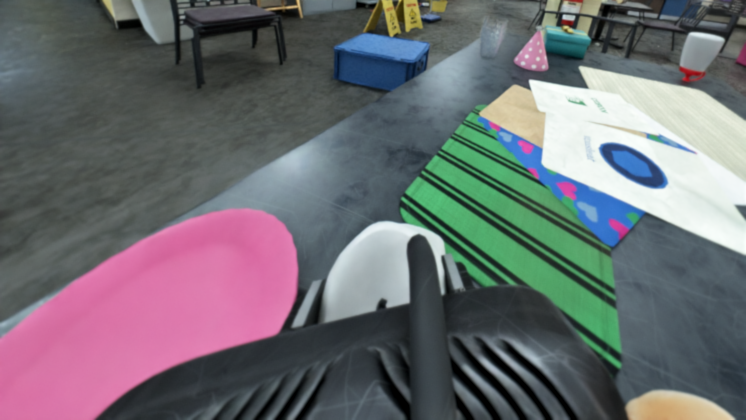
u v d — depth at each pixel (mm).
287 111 1250
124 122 1083
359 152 344
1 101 1153
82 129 1024
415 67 1481
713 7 5357
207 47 1966
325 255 222
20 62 1511
